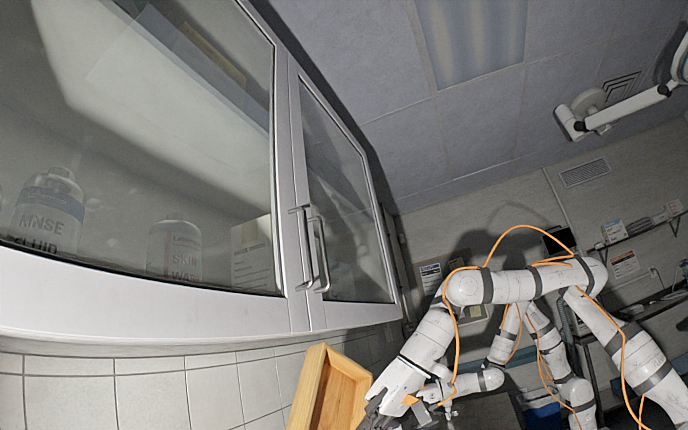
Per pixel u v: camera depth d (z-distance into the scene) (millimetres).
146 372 387
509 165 2505
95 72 191
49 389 228
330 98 1430
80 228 158
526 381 2049
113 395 314
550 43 1235
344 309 525
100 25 198
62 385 248
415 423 1001
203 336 227
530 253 2436
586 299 495
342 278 582
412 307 2625
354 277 646
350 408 481
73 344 295
